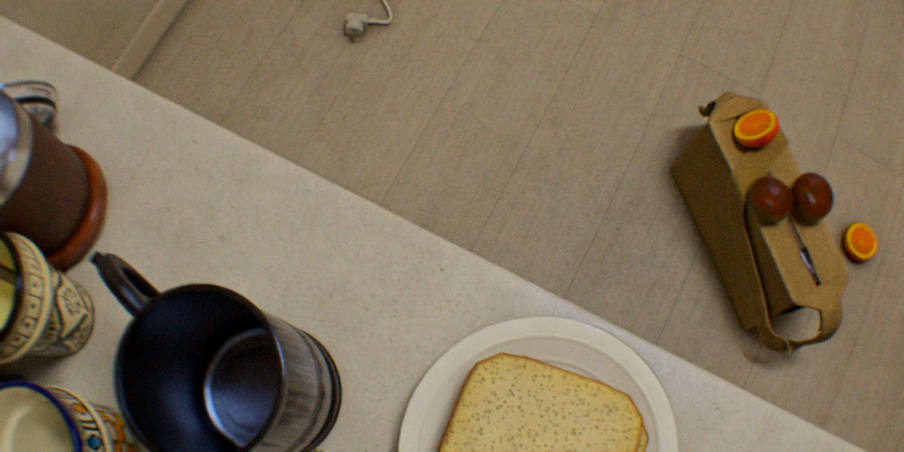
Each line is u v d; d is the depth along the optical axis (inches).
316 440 17.19
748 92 56.00
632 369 17.19
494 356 16.86
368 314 18.53
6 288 17.37
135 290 13.26
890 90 55.62
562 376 16.53
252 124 57.13
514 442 16.20
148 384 13.94
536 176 54.90
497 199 54.58
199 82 58.42
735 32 57.47
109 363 18.47
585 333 17.47
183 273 19.03
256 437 12.25
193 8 60.44
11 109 16.79
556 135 55.68
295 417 13.87
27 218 16.46
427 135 56.14
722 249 50.10
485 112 56.42
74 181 17.91
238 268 18.99
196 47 59.34
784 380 50.01
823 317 41.25
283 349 13.22
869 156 54.14
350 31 57.92
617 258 53.02
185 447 13.75
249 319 16.87
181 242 19.26
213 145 19.94
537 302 18.41
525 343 17.57
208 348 16.93
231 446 16.50
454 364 17.44
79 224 18.54
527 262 53.27
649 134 55.39
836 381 49.70
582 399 16.36
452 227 54.19
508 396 16.49
